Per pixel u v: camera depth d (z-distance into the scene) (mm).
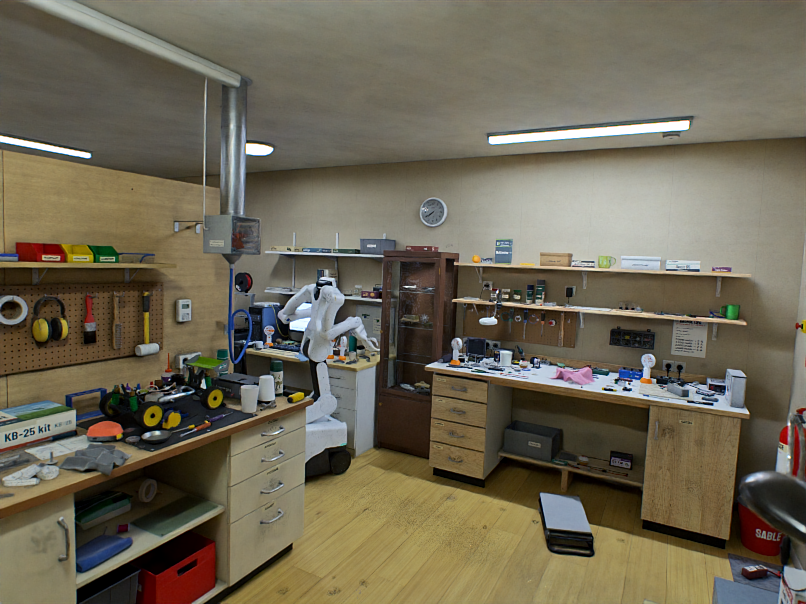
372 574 2576
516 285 4066
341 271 4885
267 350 4594
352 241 4807
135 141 4043
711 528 2887
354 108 2942
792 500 645
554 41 1955
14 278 2040
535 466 4055
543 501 3191
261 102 2891
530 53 2076
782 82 2259
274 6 1764
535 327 3974
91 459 1740
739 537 3057
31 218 2080
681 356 3523
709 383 3230
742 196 3307
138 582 2050
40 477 1630
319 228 4988
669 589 2535
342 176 4828
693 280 3466
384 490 3531
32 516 1538
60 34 2049
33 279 2099
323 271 4737
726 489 2843
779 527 633
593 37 1905
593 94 2537
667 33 1844
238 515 2312
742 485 710
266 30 1956
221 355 2925
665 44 1936
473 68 2264
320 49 2119
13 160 2007
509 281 4092
